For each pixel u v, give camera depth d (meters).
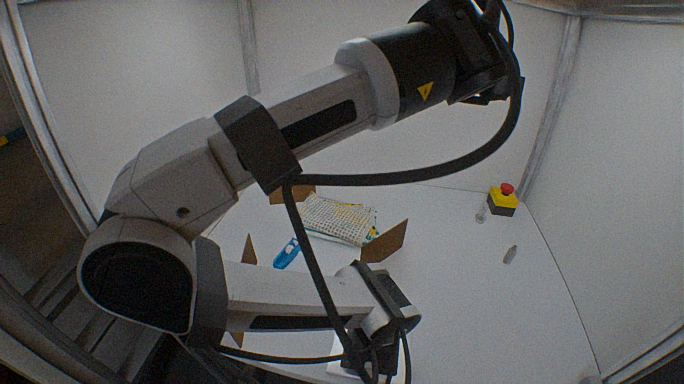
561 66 0.464
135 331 0.968
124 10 0.298
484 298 0.449
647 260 0.240
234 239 0.616
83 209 0.279
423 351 0.379
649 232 0.244
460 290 0.472
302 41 0.633
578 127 0.447
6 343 0.412
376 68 0.124
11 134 0.417
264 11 0.604
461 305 0.444
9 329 0.436
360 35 0.592
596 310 0.331
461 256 0.545
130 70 0.344
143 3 0.327
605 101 0.352
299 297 0.218
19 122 0.469
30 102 0.187
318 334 0.418
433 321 0.424
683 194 0.188
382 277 0.322
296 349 0.395
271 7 0.595
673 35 0.178
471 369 0.341
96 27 0.263
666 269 0.203
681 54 0.172
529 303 0.423
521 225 0.612
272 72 0.702
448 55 0.133
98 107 0.302
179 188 0.111
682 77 0.178
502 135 0.092
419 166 0.757
